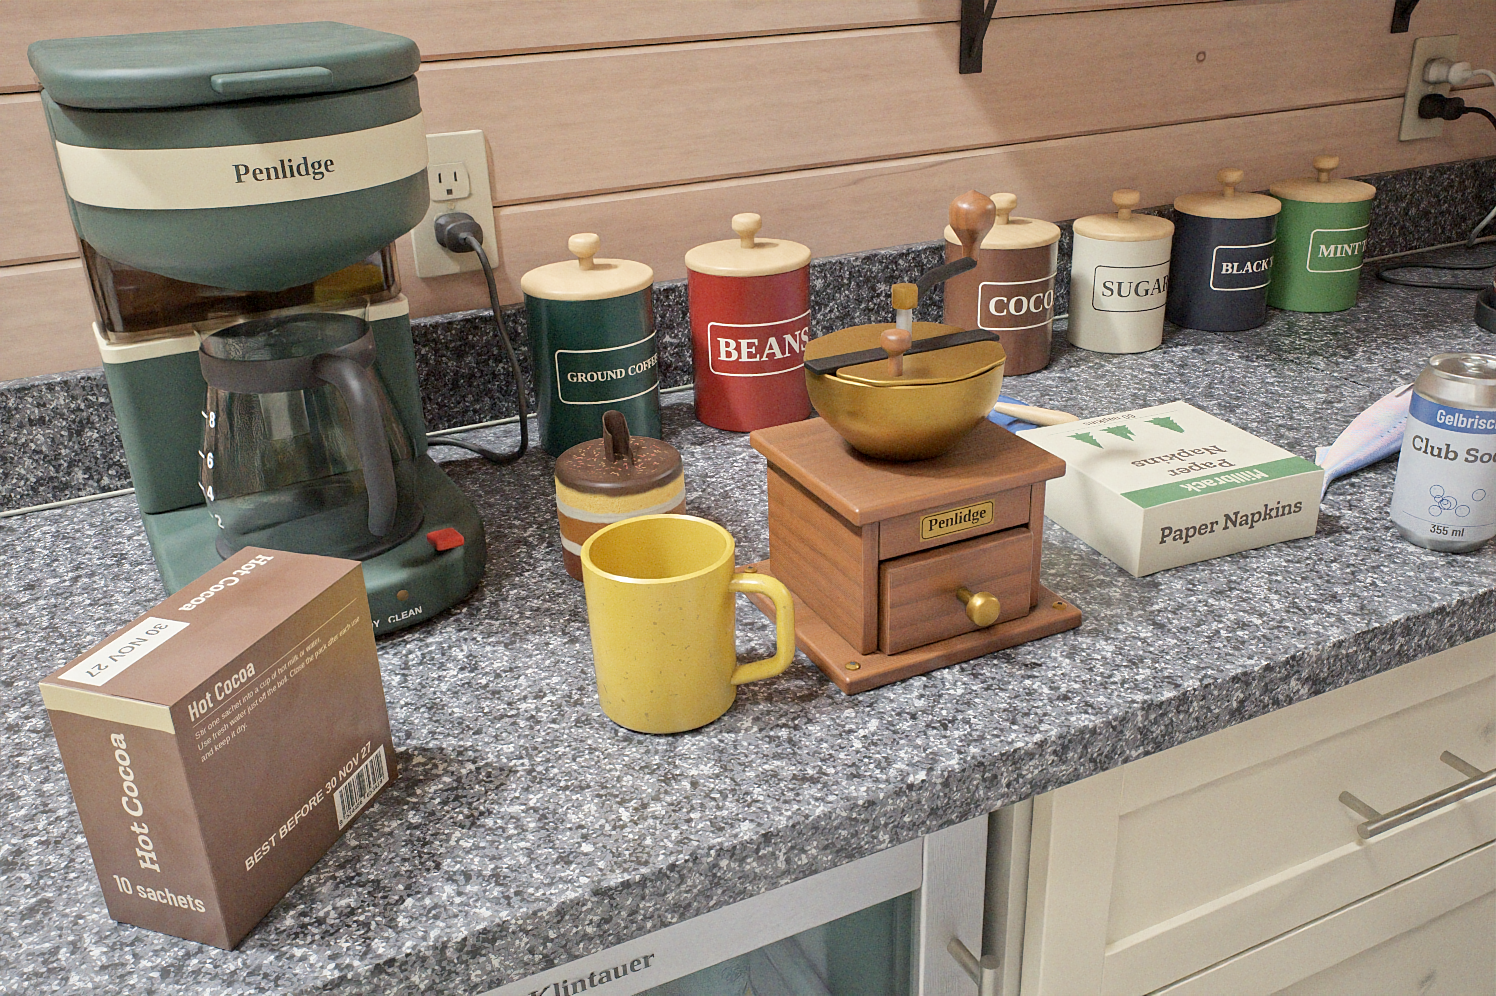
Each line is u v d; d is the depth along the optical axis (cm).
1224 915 85.1
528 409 114.5
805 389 110.9
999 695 72.1
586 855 60.9
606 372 101.8
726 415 109.5
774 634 79.0
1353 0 141.5
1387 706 84.5
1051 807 73.8
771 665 69.7
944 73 122.9
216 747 53.5
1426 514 84.9
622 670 68.1
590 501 82.8
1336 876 89.3
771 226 120.8
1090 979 81.1
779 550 81.7
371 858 61.2
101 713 52.3
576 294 98.9
